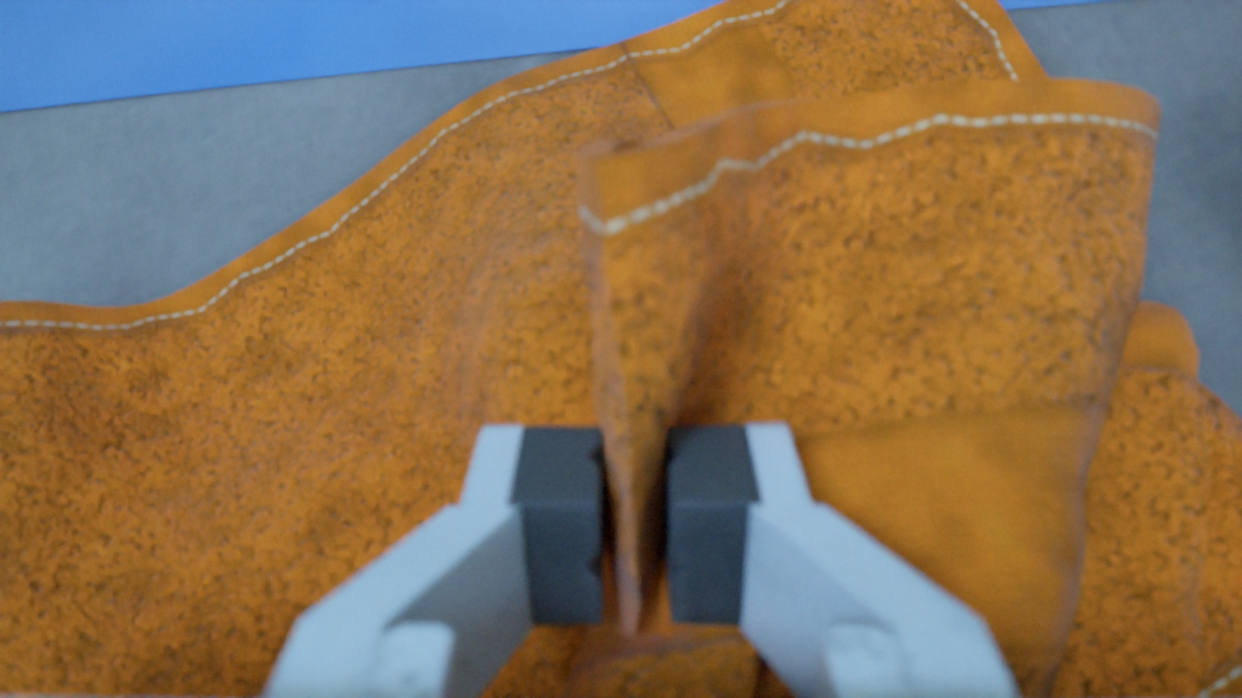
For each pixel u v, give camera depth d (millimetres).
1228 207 155
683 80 175
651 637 100
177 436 156
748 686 90
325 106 192
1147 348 128
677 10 186
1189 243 154
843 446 107
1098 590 118
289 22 201
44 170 198
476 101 177
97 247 189
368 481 140
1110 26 171
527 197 150
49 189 196
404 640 69
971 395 105
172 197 190
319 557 131
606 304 83
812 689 83
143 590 131
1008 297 109
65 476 143
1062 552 98
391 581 75
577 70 178
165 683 121
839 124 112
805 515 83
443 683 66
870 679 64
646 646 96
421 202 171
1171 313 131
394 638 69
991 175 114
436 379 148
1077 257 111
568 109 169
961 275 111
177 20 207
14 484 139
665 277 84
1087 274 110
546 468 92
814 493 106
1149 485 121
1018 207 113
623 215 81
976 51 169
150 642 125
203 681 121
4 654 122
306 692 65
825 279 113
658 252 83
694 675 89
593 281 84
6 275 190
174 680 121
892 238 113
